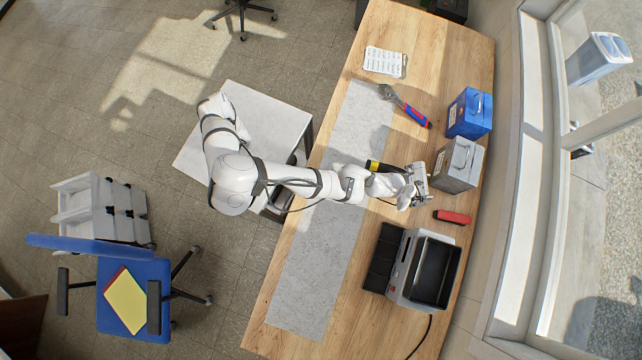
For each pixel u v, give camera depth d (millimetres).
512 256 745
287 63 2015
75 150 1825
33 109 1937
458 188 921
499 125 1049
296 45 2062
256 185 480
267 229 1695
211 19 2149
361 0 1769
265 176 487
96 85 1985
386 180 708
